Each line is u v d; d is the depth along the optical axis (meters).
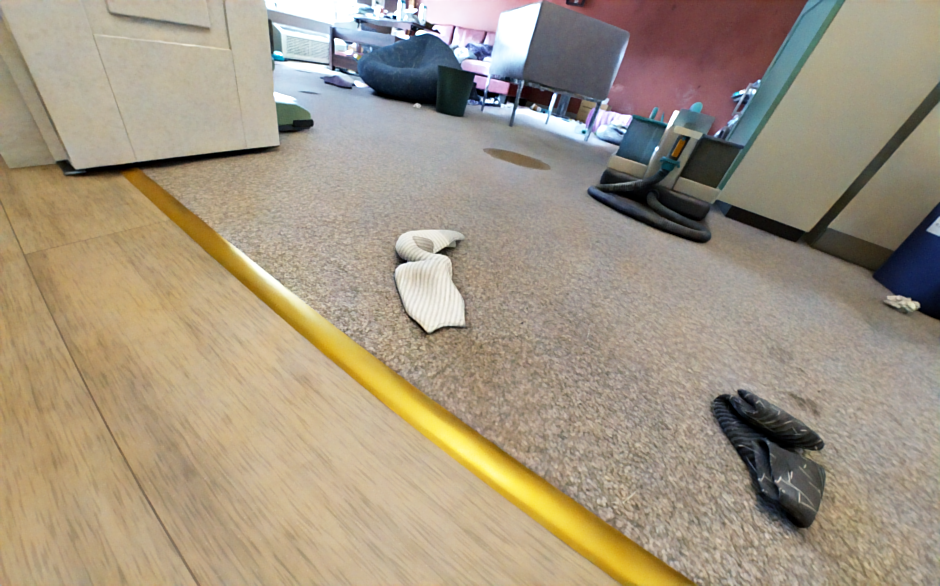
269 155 0.714
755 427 0.292
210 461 0.197
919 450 0.321
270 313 0.317
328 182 0.640
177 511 0.171
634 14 3.523
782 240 1.039
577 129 3.044
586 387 0.317
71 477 0.171
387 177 0.732
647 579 0.184
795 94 0.914
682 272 0.612
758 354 0.424
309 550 0.171
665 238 0.769
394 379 0.278
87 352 0.238
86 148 0.455
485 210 0.674
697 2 3.180
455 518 0.200
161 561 0.152
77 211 0.392
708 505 0.234
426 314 0.353
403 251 0.425
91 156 0.464
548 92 4.418
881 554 0.219
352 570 0.167
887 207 0.913
